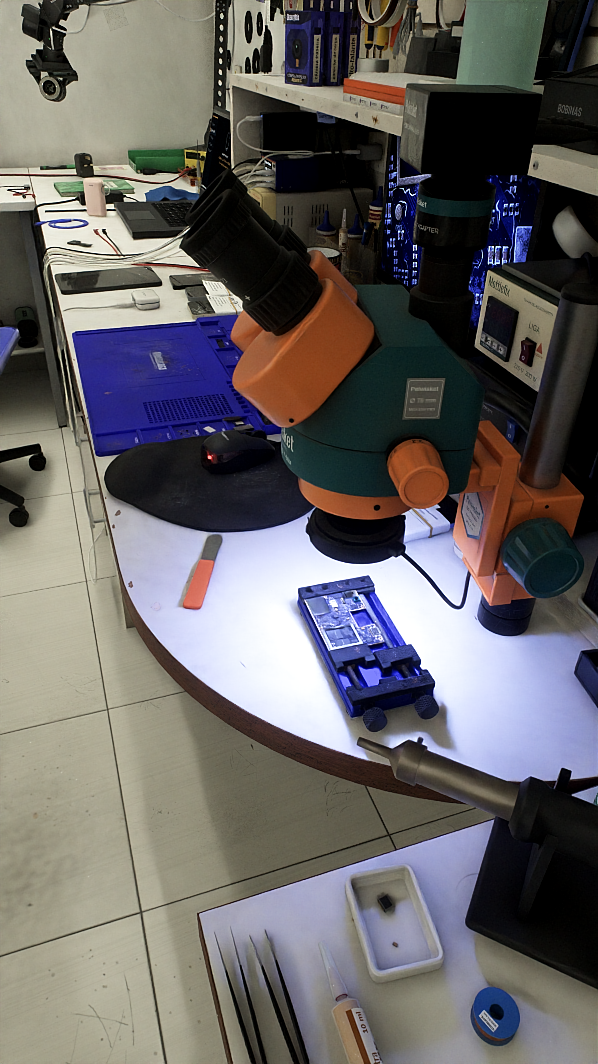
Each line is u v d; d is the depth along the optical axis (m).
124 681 1.609
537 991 0.415
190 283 1.475
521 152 0.402
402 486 0.438
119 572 0.723
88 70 2.488
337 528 0.560
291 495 0.831
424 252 0.457
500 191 0.926
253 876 1.251
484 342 0.760
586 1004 0.410
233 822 1.333
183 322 1.297
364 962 0.425
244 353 0.468
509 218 0.919
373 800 1.378
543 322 0.669
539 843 0.412
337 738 0.558
